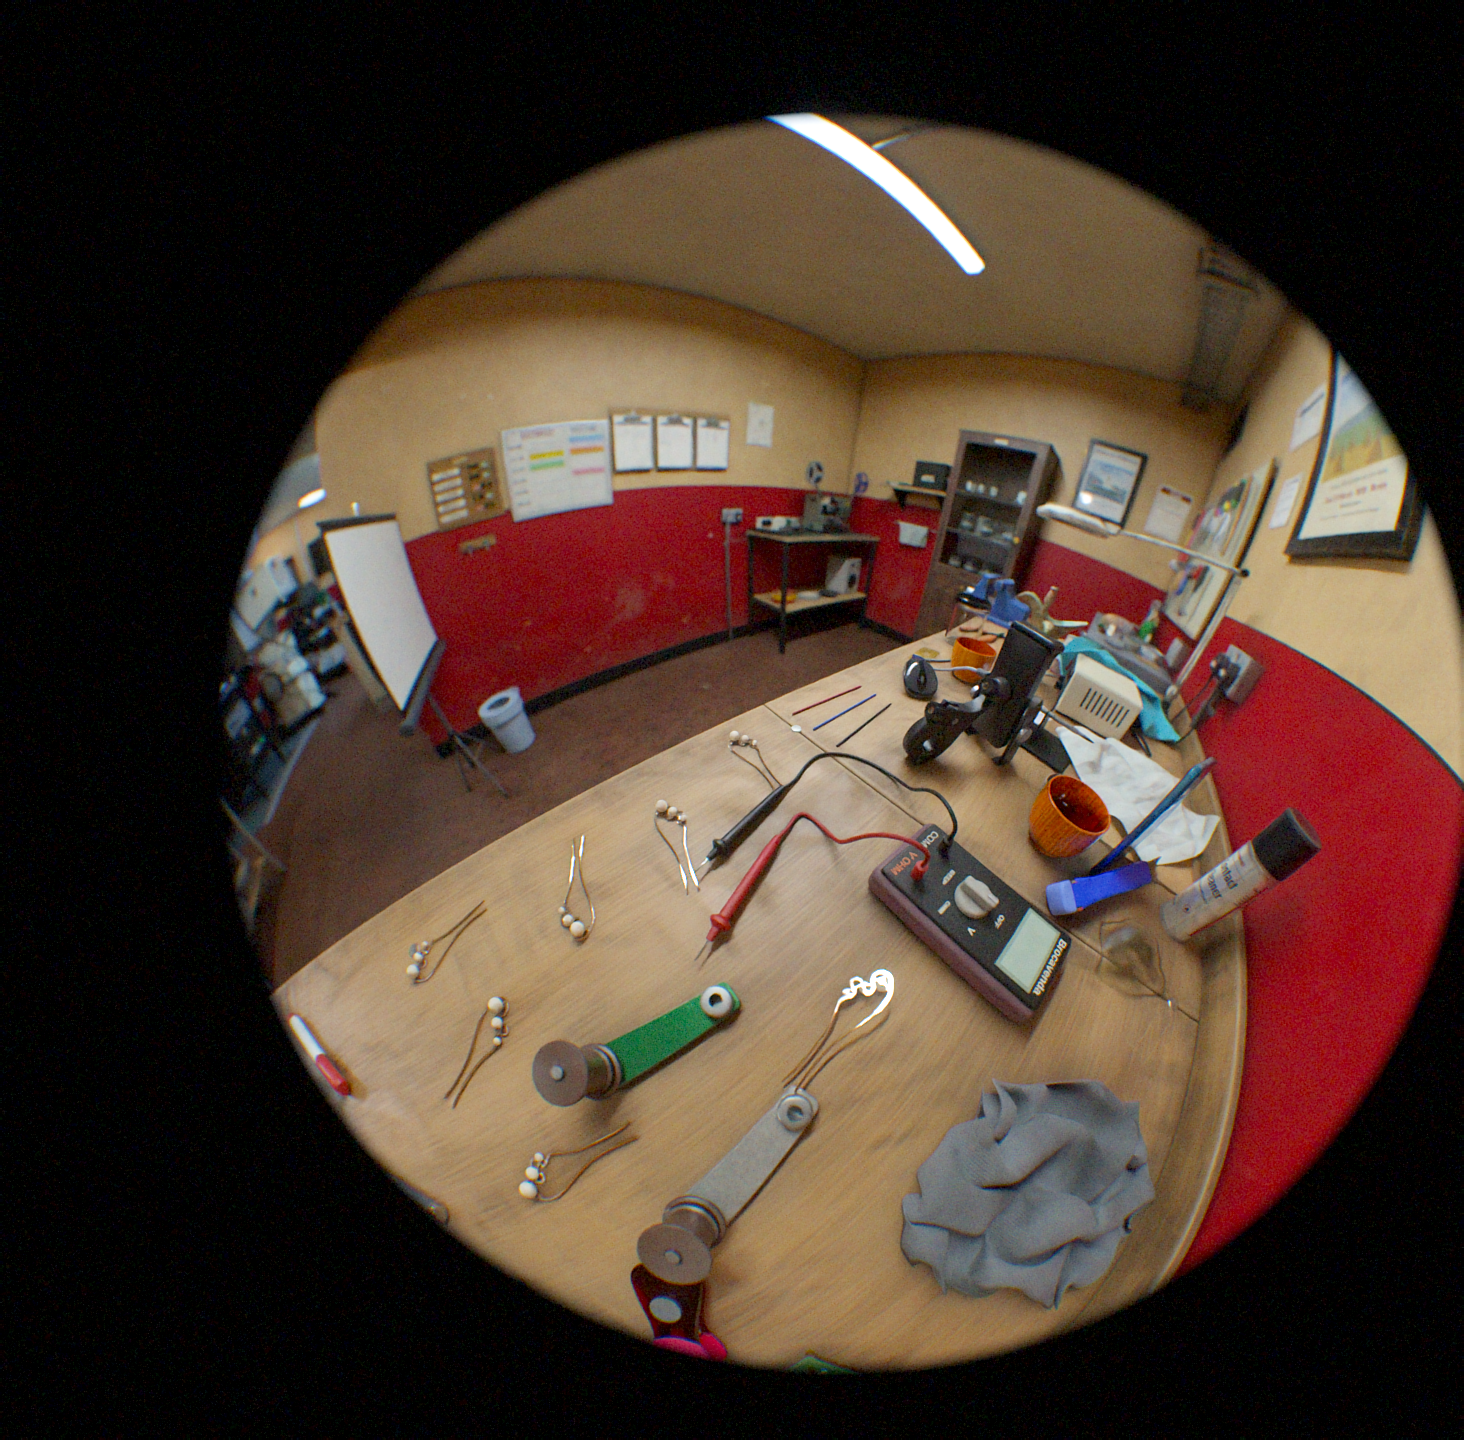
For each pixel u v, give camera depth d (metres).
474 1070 0.083
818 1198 0.090
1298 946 0.104
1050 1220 0.054
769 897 0.244
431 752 1.161
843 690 0.486
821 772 0.355
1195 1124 0.077
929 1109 0.137
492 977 0.137
